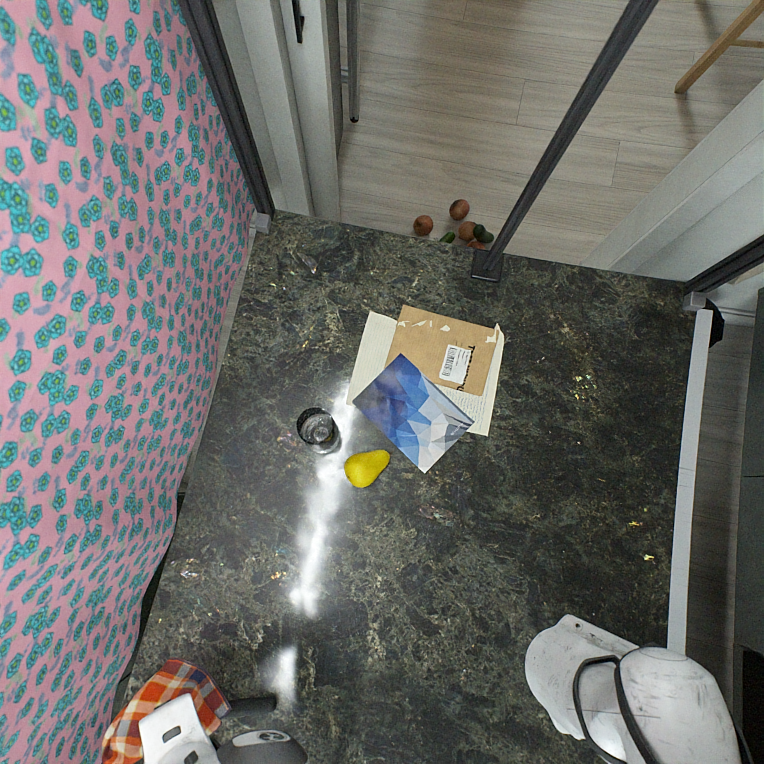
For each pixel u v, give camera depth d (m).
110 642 0.882
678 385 1.077
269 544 1.018
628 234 1.620
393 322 1.100
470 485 1.039
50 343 0.557
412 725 0.963
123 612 0.922
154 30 0.644
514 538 1.021
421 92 2.123
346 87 2.127
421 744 0.958
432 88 2.126
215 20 0.707
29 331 0.524
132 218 0.666
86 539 0.702
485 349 1.086
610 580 1.009
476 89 2.125
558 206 2.036
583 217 2.028
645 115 2.101
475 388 1.070
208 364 1.024
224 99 0.818
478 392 1.069
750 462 1.576
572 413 1.066
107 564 0.791
